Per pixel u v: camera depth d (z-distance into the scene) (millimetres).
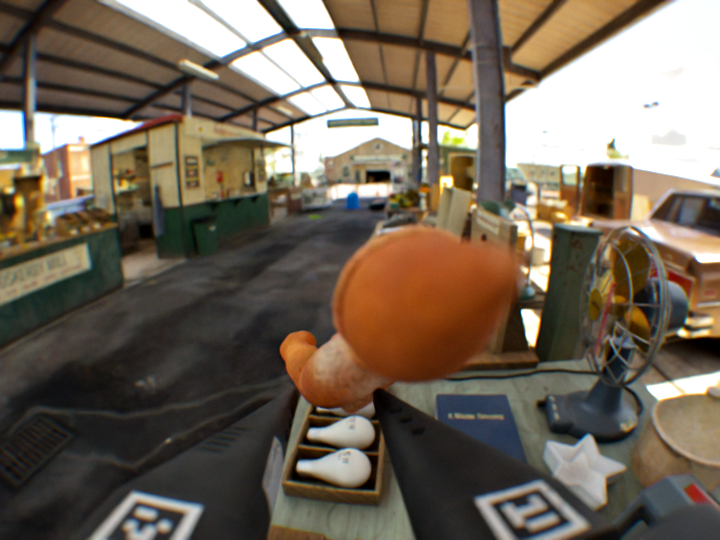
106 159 4491
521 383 570
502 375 606
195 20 5146
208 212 5326
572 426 404
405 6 5067
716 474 182
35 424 1075
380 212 10183
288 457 424
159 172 4414
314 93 13359
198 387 1661
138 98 7684
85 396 1393
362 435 412
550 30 4275
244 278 3737
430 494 60
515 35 4993
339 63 9739
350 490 333
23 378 1391
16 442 896
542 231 6691
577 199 6461
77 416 1216
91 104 6517
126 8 3674
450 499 55
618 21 2959
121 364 1792
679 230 1848
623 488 275
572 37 4165
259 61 8479
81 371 1627
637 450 305
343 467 349
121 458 1035
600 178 6217
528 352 640
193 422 1367
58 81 4651
